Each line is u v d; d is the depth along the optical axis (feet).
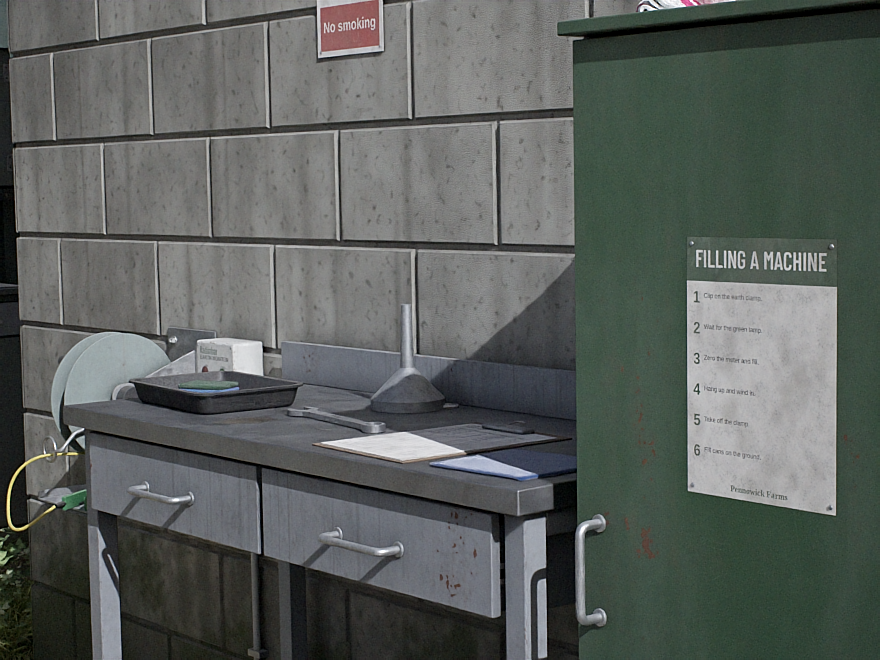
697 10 6.232
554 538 7.447
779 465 6.160
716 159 6.279
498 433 8.498
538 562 7.225
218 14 11.505
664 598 6.643
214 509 8.902
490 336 9.648
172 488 9.209
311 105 10.778
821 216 5.939
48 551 13.994
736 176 6.213
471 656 9.985
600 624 6.911
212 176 11.705
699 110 6.324
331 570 8.147
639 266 6.613
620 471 6.774
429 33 9.853
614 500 6.811
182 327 12.152
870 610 5.905
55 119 13.389
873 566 5.882
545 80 9.155
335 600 10.982
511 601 7.255
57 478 13.777
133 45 12.371
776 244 6.096
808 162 5.964
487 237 9.604
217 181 11.662
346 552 8.044
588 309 6.842
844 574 5.978
